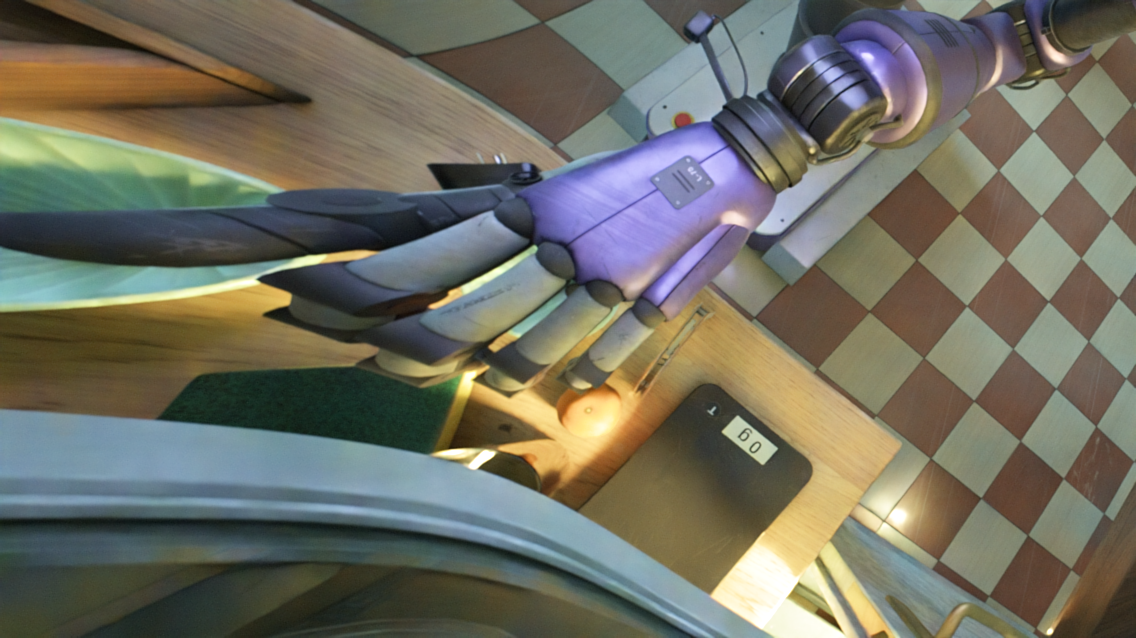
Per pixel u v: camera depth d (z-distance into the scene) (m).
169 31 0.557
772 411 0.714
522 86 1.286
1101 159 2.110
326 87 0.570
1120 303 2.092
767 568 0.692
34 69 0.514
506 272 0.394
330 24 0.579
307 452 0.287
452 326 0.388
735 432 0.675
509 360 0.403
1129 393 2.074
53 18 0.542
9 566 0.254
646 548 0.614
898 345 1.677
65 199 0.517
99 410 0.528
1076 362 1.975
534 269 0.394
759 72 1.295
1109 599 1.947
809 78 0.520
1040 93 2.004
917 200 1.747
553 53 1.318
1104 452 1.997
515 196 0.403
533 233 0.398
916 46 0.595
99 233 0.360
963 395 1.762
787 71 0.518
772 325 1.517
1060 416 1.923
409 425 0.537
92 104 0.539
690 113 1.215
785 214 1.299
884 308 1.667
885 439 0.780
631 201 0.433
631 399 0.637
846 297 1.618
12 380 0.524
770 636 0.372
